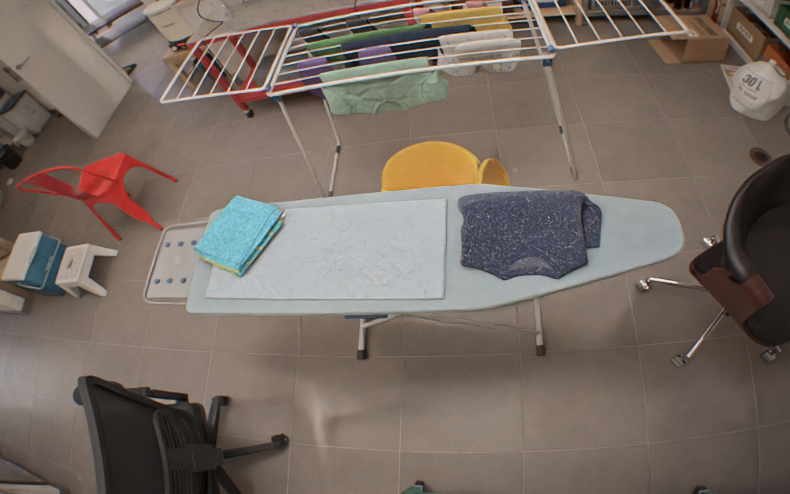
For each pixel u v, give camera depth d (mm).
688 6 2343
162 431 986
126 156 2218
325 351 1811
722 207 1728
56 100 2759
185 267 1158
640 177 1905
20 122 3518
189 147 2782
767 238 1136
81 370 2034
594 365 1535
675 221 893
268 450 1530
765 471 1123
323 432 1623
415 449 1516
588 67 2359
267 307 1011
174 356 1955
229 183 2485
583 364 1548
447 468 1452
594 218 935
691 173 1852
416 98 1476
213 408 1646
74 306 2291
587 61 2389
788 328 982
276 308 1005
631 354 1521
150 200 2595
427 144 1821
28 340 2250
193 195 2510
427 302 931
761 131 1872
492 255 934
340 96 1458
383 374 1705
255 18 2047
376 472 1495
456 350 1694
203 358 1916
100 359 2044
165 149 2849
